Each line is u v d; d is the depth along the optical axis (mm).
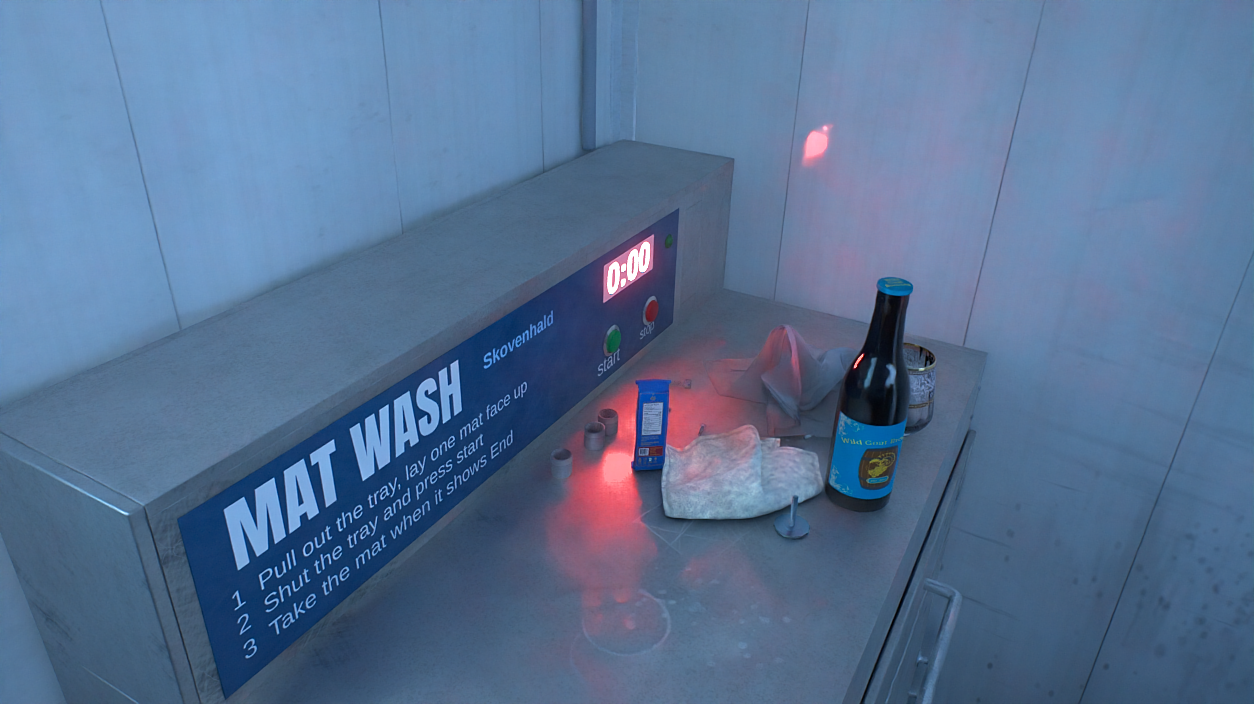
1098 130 1126
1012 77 1151
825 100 1283
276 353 763
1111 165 1134
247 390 708
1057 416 1299
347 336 795
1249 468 1197
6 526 688
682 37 1354
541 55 1230
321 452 711
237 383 717
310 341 784
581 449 1026
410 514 840
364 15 934
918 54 1196
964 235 1262
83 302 746
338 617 784
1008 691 1537
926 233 1287
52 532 645
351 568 782
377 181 1011
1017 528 1404
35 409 676
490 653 754
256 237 883
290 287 885
